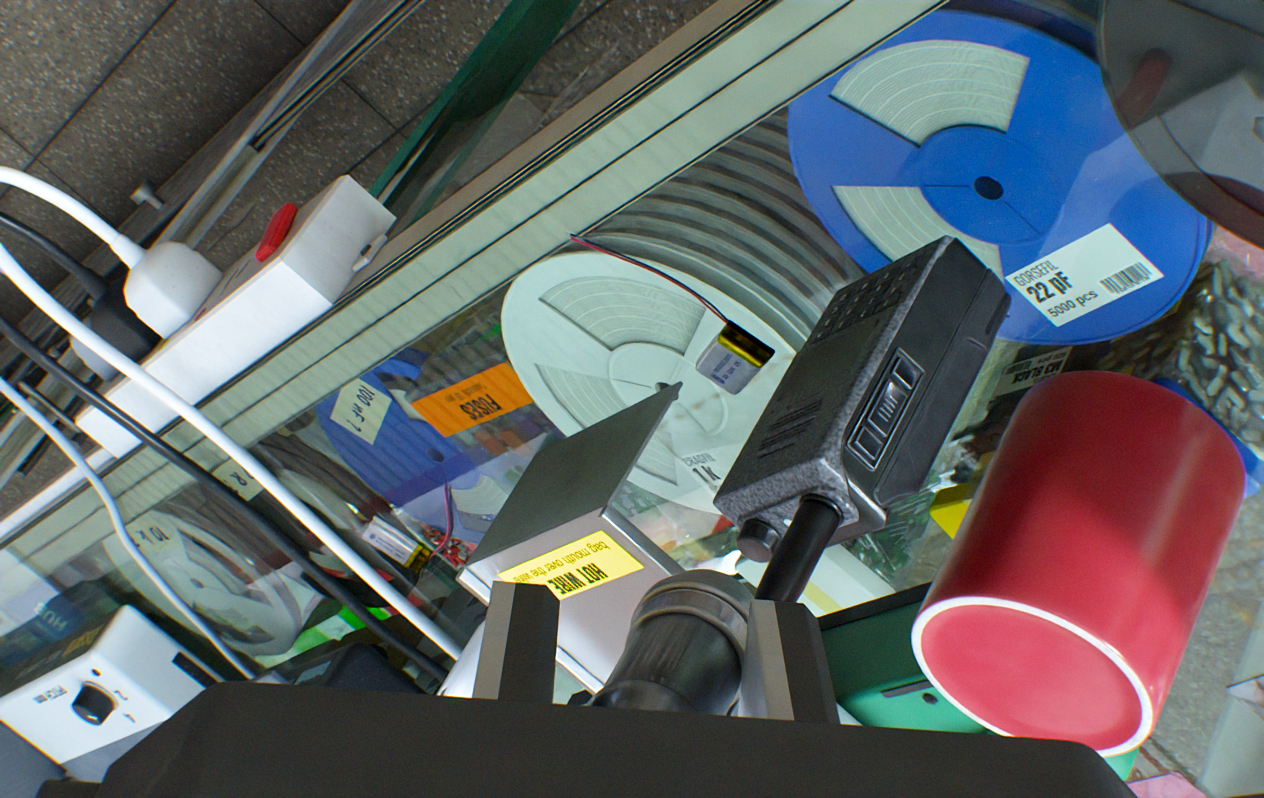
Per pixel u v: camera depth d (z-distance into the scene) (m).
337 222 0.932
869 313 0.690
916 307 0.676
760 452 0.676
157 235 2.193
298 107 1.887
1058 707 0.694
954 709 0.800
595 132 0.742
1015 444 0.711
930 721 0.814
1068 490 0.682
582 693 1.047
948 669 0.707
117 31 2.542
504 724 0.219
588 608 0.859
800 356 0.711
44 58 2.656
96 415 1.103
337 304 0.916
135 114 2.656
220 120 2.582
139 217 2.529
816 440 0.647
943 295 0.683
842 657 0.857
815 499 0.644
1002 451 0.716
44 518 1.220
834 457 0.642
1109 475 0.684
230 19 2.424
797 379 0.697
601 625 0.864
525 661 0.260
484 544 0.881
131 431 1.053
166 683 1.222
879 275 0.712
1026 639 0.674
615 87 0.758
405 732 0.216
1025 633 0.671
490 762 0.212
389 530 1.024
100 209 2.864
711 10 0.719
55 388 1.803
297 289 0.923
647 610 0.295
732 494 0.674
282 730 0.215
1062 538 0.670
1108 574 0.664
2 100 2.773
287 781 0.206
